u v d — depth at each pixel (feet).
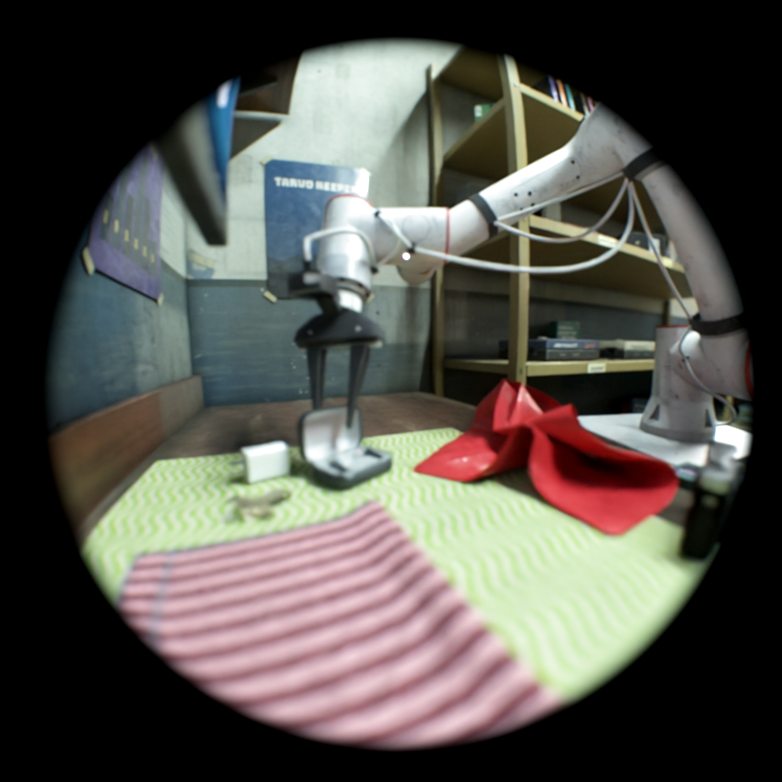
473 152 2.909
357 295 1.359
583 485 1.053
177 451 1.491
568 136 2.502
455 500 0.999
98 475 0.930
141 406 1.366
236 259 2.651
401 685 0.406
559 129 2.416
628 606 0.520
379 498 1.020
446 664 0.431
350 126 2.825
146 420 1.414
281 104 2.367
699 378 1.517
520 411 1.414
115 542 0.712
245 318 2.753
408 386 3.455
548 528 0.820
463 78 2.970
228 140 0.824
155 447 1.499
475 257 3.011
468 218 1.625
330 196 2.858
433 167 3.129
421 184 3.187
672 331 1.698
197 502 0.973
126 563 0.638
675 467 1.065
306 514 0.921
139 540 0.739
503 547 0.749
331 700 0.378
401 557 0.671
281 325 2.878
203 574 0.628
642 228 4.529
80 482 0.806
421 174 3.171
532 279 3.909
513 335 2.282
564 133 2.465
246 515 0.863
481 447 1.360
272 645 0.469
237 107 2.304
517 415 1.393
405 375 3.423
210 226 0.760
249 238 2.664
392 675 0.423
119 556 0.658
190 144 0.424
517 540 0.775
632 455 0.963
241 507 0.895
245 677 0.401
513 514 0.902
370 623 0.524
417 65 2.952
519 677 0.373
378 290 3.179
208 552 0.709
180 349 2.310
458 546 0.761
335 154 2.821
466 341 3.658
